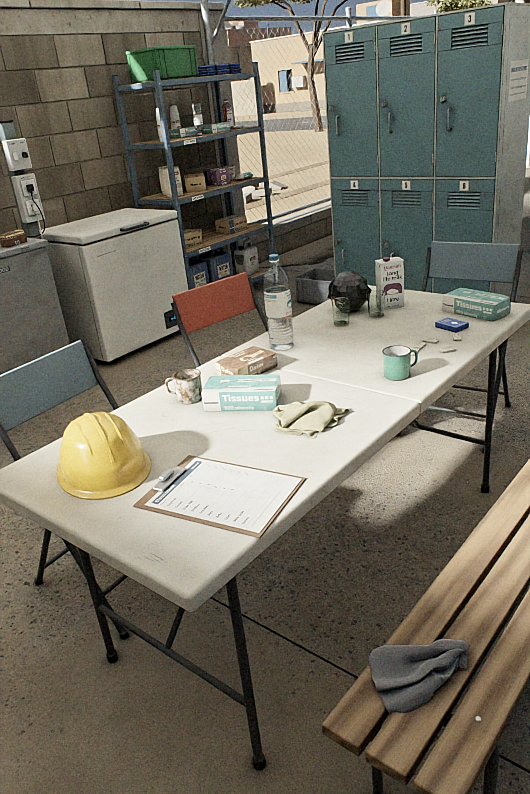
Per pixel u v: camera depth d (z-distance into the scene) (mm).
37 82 4256
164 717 1823
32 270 3673
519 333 4092
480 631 1415
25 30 4125
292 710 1802
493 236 3797
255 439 1680
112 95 4710
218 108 5249
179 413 1861
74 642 2111
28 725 1844
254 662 1965
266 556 2401
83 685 1951
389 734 1217
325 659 1951
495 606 1476
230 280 2834
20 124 4227
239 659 1494
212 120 5494
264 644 2025
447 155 3781
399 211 4114
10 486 1591
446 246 3015
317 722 1761
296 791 1596
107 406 3721
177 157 5286
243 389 1819
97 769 1701
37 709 1890
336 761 1655
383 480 2771
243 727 1770
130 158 4678
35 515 1491
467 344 2107
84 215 4732
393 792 1570
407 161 3950
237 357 2076
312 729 1744
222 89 5508
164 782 1650
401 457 2922
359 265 4465
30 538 2648
